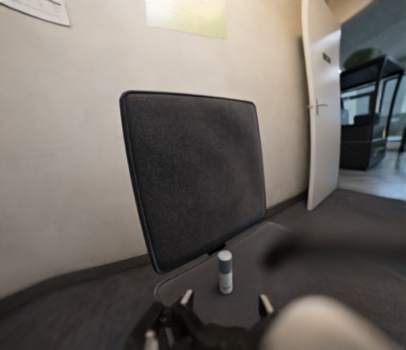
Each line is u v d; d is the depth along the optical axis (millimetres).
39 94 561
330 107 1295
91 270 735
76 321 525
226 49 938
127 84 725
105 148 723
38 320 549
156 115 289
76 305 584
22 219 584
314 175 1198
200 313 218
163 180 299
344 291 211
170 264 311
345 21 1286
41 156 596
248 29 996
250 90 1061
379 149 2253
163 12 733
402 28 2338
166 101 302
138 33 702
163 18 739
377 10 1898
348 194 1420
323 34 1126
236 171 410
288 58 1219
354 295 204
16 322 562
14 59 517
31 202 593
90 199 716
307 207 1286
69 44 581
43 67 554
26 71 533
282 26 1152
